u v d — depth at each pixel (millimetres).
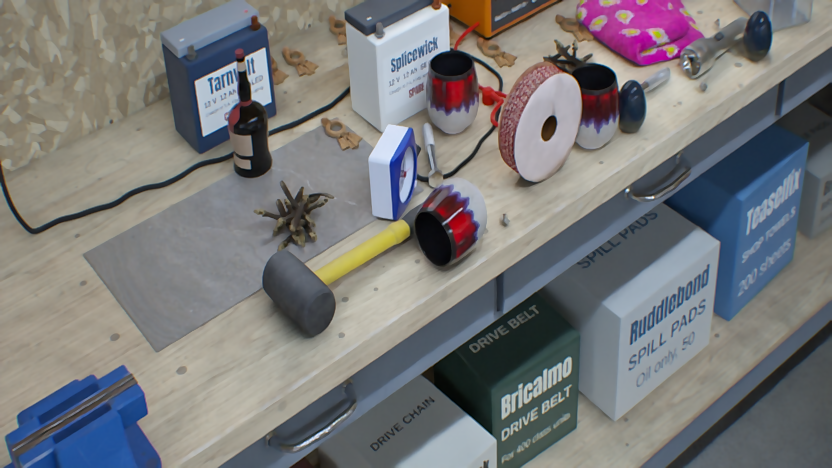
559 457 2203
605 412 2275
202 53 1720
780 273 2555
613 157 1705
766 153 2413
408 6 1760
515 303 1730
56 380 1425
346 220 1627
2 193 1726
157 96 1896
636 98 1714
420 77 1796
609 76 1711
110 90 1834
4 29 1682
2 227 1664
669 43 1903
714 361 2367
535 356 2102
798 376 2686
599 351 2224
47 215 1679
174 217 1655
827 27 1947
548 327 2156
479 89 1865
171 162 1761
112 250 1607
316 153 1754
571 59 1874
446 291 1521
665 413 2270
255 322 1482
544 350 2112
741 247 2369
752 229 2378
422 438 2028
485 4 1932
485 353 2114
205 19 1763
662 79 1837
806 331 2501
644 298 2168
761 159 2398
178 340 1466
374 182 1596
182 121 1785
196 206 1671
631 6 1965
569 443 2227
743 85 1831
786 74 1906
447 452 2001
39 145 1787
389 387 1604
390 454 2005
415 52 1769
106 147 1802
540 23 2012
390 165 1571
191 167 1736
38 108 1763
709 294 2325
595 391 2280
